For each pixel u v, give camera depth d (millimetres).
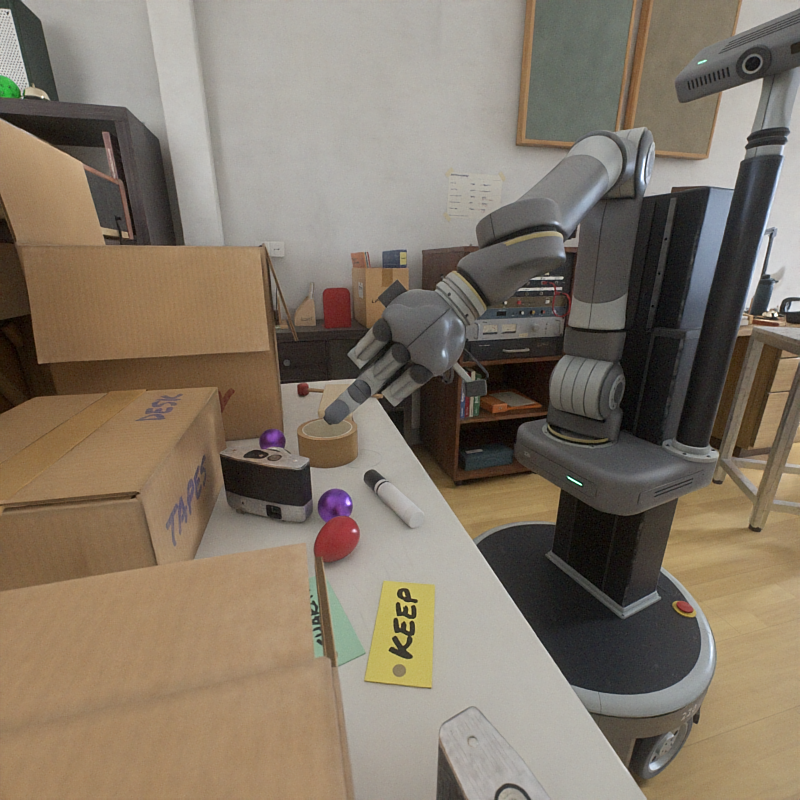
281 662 155
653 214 769
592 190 504
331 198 1960
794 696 1040
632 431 865
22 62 1341
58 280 584
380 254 2098
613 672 824
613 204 683
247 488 505
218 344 645
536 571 1093
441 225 2130
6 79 1280
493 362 1820
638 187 657
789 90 584
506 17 1910
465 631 357
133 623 171
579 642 889
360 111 1879
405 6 1798
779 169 612
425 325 419
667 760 878
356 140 1911
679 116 2205
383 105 1895
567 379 804
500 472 2020
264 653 158
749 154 625
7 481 337
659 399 805
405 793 248
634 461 748
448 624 364
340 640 347
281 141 1837
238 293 648
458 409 1844
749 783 867
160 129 1715
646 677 814
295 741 129
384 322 430
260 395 726
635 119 2153
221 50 1686
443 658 332
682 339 751
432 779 255
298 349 1742
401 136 1954
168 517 377
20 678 149
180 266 625
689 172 2396
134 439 418
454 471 1944
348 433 648
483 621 367
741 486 1782
